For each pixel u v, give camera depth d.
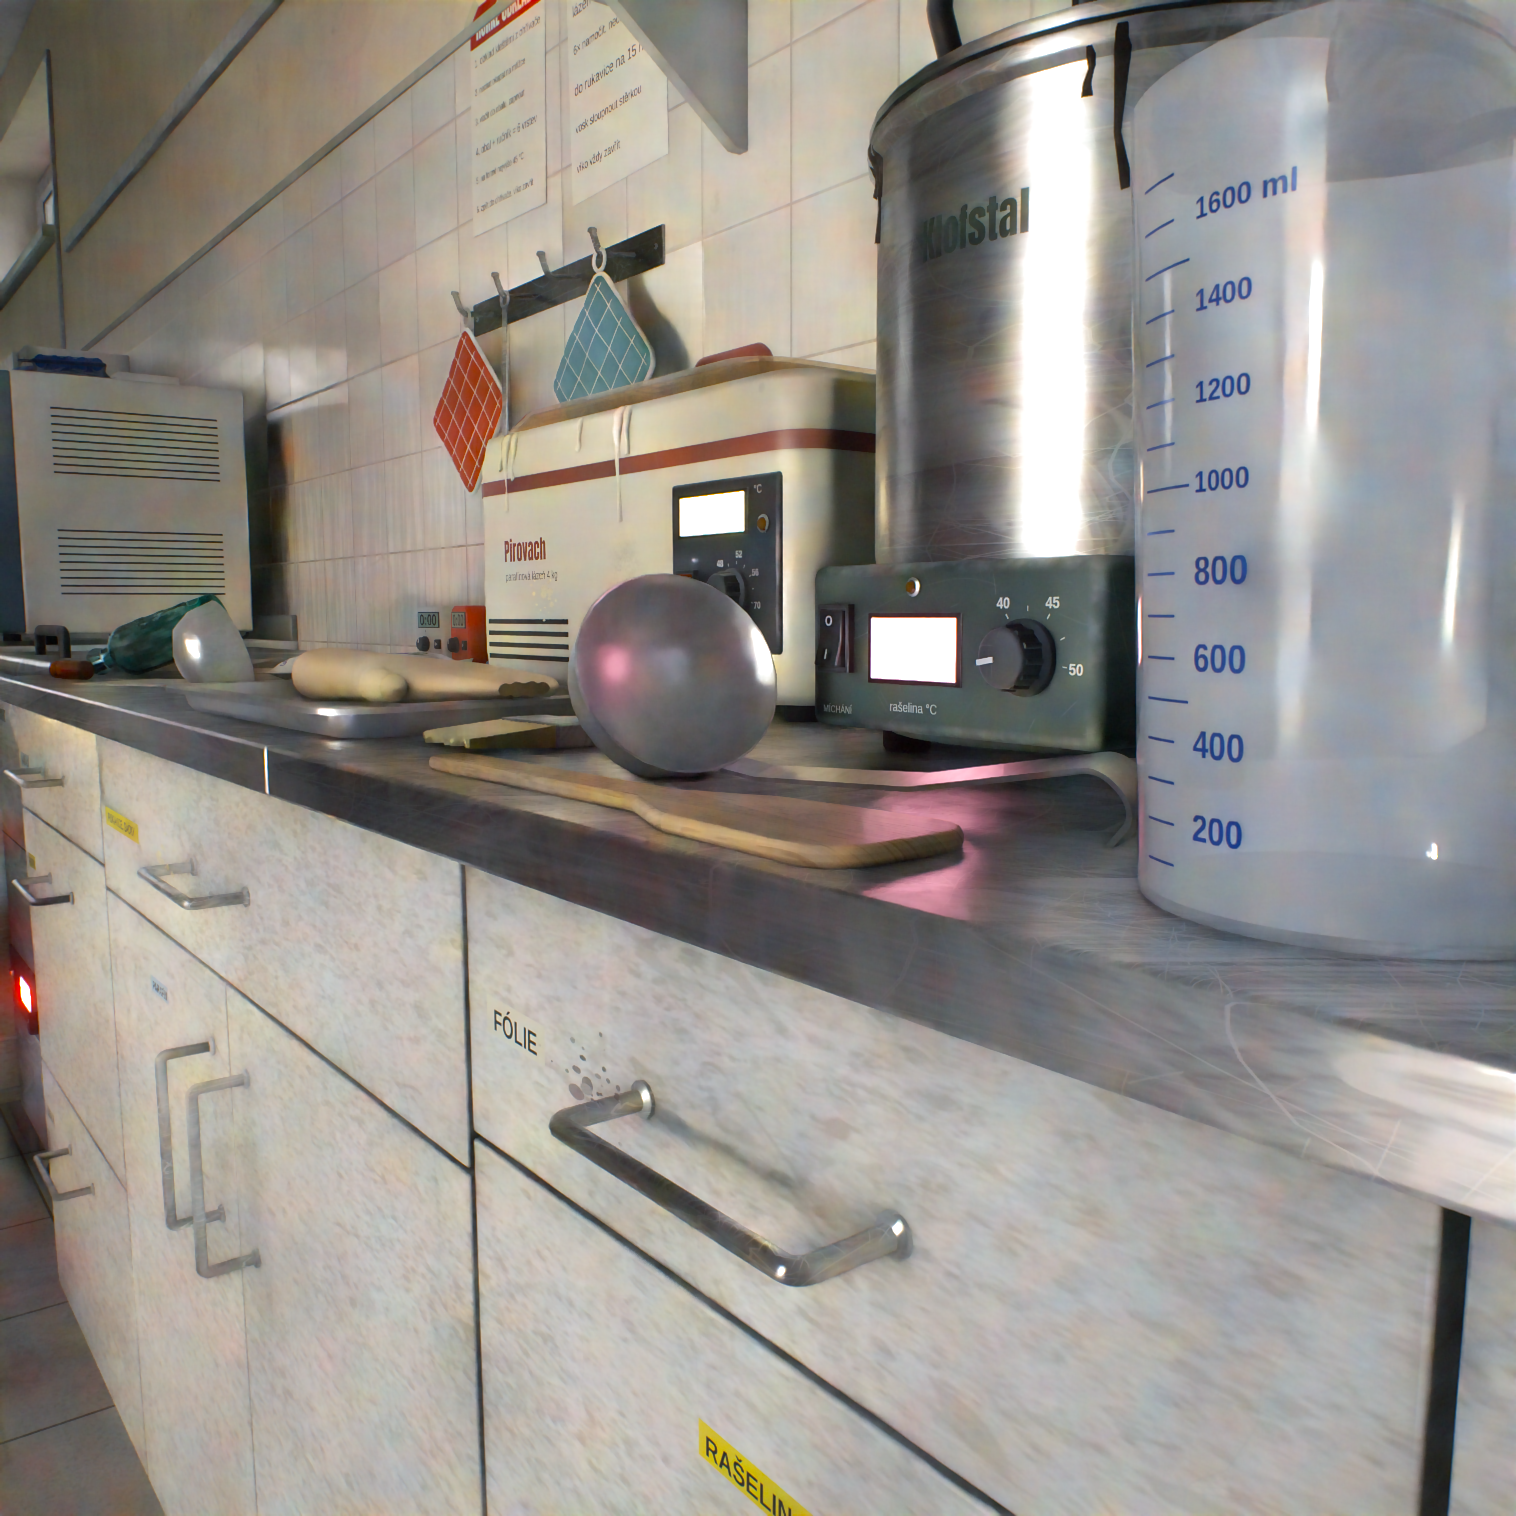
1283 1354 0.264
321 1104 0.743
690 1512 0.454
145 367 3.295
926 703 0.564
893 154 0.596
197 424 2.368
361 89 2.071
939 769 0.595
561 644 1.038
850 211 1.195
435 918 0.592
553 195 1.617
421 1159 0.628
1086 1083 0.300
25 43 4.281
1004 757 0.643
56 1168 1.580
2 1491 1.394
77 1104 1.418
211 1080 0.849
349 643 2.289
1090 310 0.513
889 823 0.402
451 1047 0.589
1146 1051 0.263
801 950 0.350
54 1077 1.546
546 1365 0.537
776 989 0.392
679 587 0.596
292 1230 0.809
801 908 0.349
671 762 0.597
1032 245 0.524
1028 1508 0.324
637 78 1.449
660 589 0.596
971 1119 0.330
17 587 2.215
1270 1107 0.242
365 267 2.109
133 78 3.195
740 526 0.835
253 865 0.814
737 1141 0.414
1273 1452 0.268
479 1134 0.586
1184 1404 0.285
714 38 1.267
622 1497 0.493
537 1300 0.538
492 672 0.824
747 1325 0.425
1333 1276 0.254
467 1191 0.587
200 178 2.802
